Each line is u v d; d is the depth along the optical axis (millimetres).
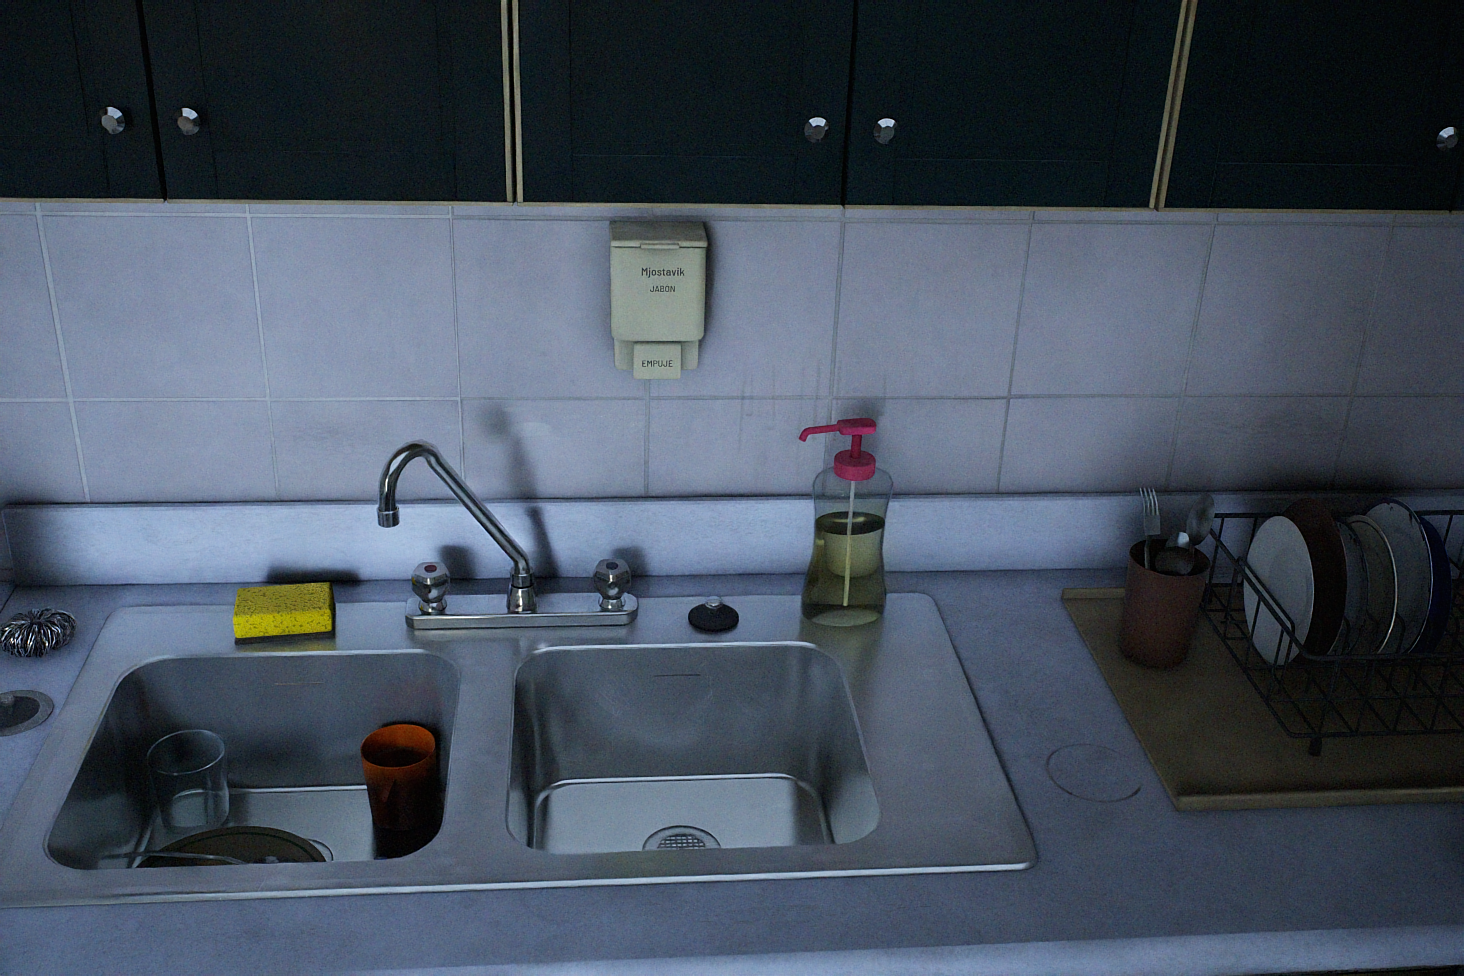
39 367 1682
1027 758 1559
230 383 1712
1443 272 1796
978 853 1420
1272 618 1696
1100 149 1356
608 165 1318
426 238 1660
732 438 1803
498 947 1295
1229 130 1360
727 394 1777
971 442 1836
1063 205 1374
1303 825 1480
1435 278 1799
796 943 1313
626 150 1315
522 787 1636
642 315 1645
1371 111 1363
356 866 1372
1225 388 1837
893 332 1762
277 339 1694
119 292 1653
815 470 1832
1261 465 1889
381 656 1684
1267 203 1392
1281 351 1822
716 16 1271
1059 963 1316
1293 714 1638
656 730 1755
